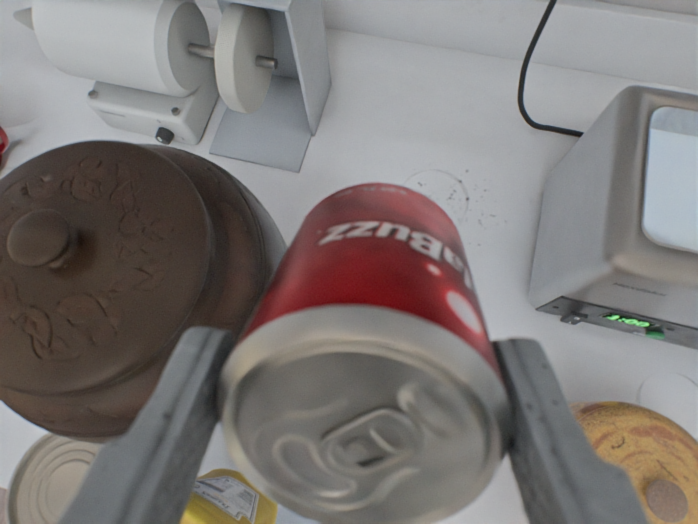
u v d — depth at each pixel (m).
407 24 0.507
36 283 0.200
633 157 0.293
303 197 0.475
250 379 0.089
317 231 0.123
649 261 0.271
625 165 0.293
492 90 0.503
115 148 0.229
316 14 0.400
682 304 0.301
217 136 0.500
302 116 0.502
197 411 0.092
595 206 0.310
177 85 0.417
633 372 0.401
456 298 0.097
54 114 0.528
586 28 0.452
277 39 0.466
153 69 0.395
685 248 0.271
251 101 0.425
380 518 0.104
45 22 0.394
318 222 0.131
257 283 0.240
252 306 0.236
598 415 0.312
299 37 0.370
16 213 0.214
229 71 0.375
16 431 0.416
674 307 0.311
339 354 0.081
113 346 0.195
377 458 0.093
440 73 0.514
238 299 0.230
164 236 0.209
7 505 0.286
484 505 0.375
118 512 0.070
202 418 0.095
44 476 0.293
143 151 0.229
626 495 0.072
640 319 0.350
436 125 0.493
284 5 0.332
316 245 0.113
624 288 0.302
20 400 0.218
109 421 0.217
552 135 0.481
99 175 0.219
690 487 0.285
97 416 0.215
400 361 0.080
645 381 0.398
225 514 0.270
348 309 0.082
